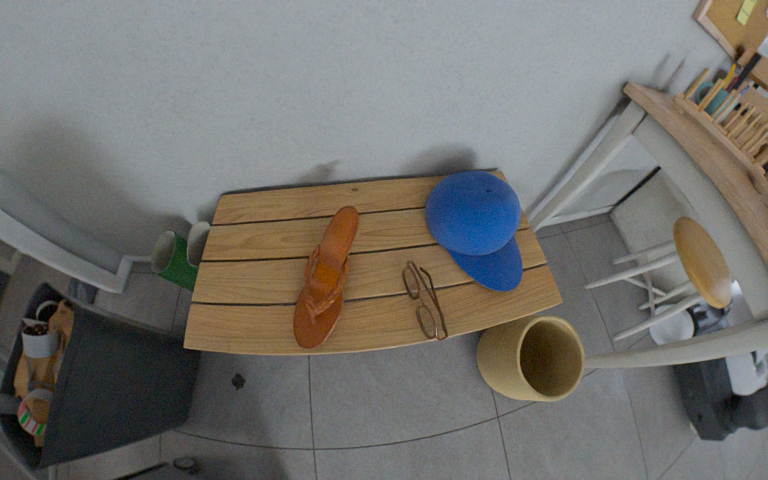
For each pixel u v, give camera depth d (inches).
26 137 7.55
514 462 16.33
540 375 20.47
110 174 13.99
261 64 10.97
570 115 16.91
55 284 21.84
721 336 6.04
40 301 8.11
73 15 4.80
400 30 10.80
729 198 6.56
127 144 12.34
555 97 15.25
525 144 19.45
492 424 19.68
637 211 32.14
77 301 10.30
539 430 18.42
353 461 17.22
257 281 14.04
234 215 17.15
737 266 6.07
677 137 9.99
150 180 15.85
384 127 16.13
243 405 19.76
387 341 12.30
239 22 8.89
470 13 10.24
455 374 23.84
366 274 14.89
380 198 18.80
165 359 16.46
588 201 33.51
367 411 21.04
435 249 16.16
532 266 15.38
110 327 11.32
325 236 13.85
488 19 10.52
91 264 20.32
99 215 18.08
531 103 15.62
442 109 15.44
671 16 8.64
